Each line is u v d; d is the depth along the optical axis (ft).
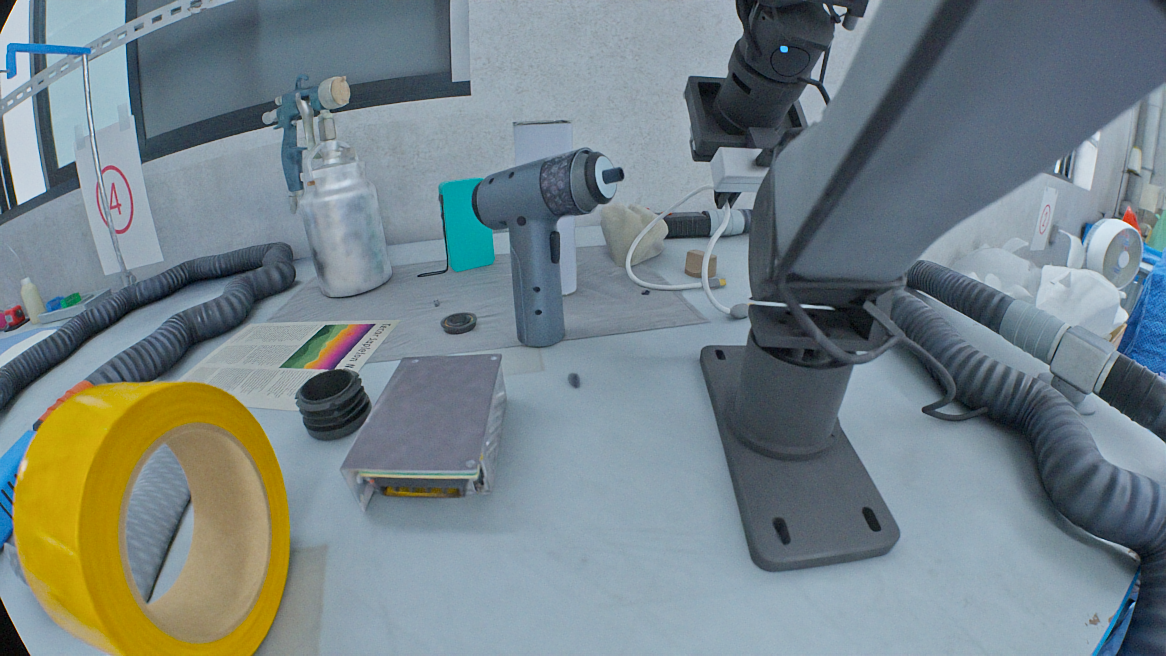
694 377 0.961
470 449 0.586
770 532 0.526
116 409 0.223
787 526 0.533
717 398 0.829
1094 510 0.365
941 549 0.476
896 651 0.353
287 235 1.971
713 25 2.105
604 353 1.063
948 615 0.375
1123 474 0.349
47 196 1.315
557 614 0.451
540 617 0.445
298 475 0.620
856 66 0.282
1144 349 2.715
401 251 1.973
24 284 1.043
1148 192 3.696
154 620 0.185
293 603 0.398
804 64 0.731
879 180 0.296
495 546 0.544
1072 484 0.417
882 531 0.498
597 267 1.677
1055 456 0.479
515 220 0.949
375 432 0.603
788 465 0.646
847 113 0.313
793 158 0.470
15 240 1.086
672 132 2.347
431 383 0.739
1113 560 0.330
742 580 0.490
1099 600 0.287
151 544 0.370
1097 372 0.641
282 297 1.430
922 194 0.289
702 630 0.427
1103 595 0.290
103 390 0.250
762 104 0.868
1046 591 0.346
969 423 0.736
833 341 0.610
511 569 0.510
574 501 0.631
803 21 0.645
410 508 0.593
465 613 0.440
